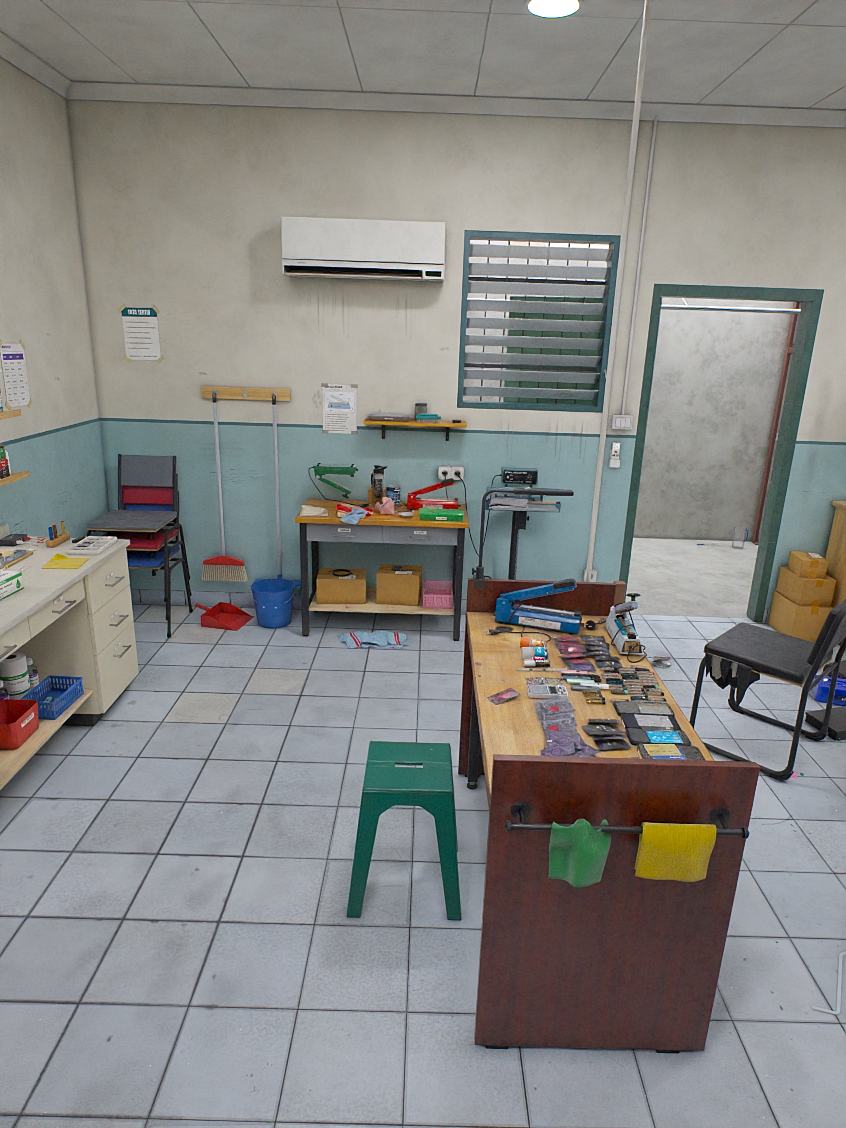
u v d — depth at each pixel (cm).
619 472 458.6
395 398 444.8
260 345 435.4
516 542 460.0
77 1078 179.6
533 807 167.6
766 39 305.2
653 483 673.3
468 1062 186.8
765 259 420.3
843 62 327.0
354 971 212.2
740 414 653.9
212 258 420.6
